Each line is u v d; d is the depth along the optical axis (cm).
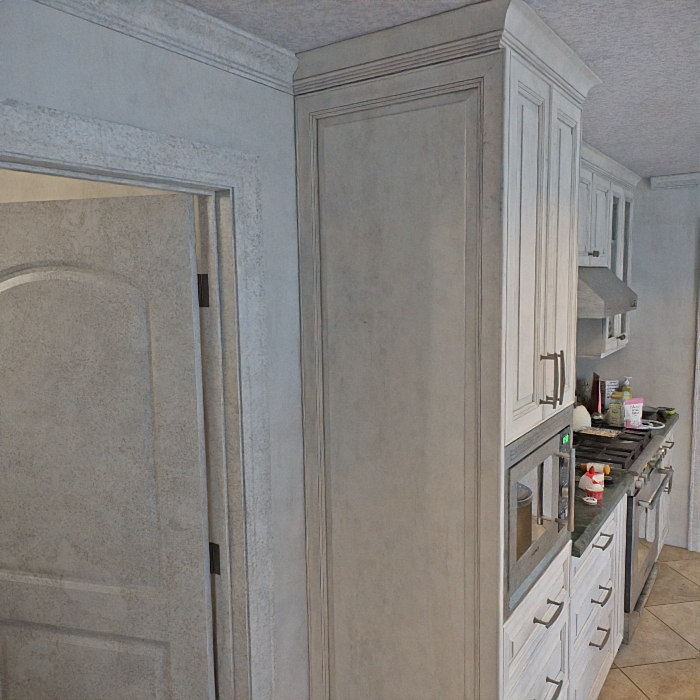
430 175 157.7
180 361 170.0
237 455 169.2
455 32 147.2
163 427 173.8
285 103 176.4
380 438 174.6
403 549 174.2
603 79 198.0
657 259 410.0
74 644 190.9
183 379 170.4
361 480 179.9
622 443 342.3
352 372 177.7
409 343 166.2
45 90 120.0
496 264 150.7
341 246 175.2
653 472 331.7
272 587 178.9
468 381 158.4
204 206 166.3
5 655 198.8
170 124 144.1
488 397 155.4
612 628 280.6
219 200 163.0
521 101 155.3
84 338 177.5
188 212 164.5
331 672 195.2
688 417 409.6
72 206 173.3
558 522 194.8
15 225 178.9
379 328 171.0
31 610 193.6
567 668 218.3
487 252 151.5
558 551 202.1
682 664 296.5
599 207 336.3
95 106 128.6
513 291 155.8
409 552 173.2
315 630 196.4
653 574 339.0
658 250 409.1
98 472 181.5
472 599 164.7
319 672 197.0
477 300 154.5
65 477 184.7
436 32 149.5
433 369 163.0
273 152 173.3
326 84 171.4
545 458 184.3
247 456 169.1
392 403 171.2
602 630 254.5
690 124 262.0
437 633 170.8
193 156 147.8
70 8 122.6
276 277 176.9
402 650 178.0
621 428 359.9
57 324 179.3
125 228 169.7
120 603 184.5
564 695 217.0
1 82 113.4
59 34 121.8
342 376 179.8
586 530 226.4
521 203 157.6
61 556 188.4
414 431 168.2
